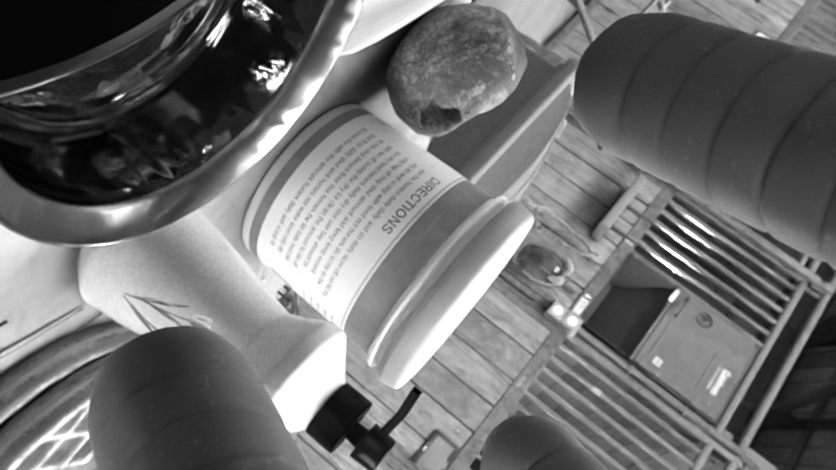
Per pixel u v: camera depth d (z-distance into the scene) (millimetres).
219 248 333
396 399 3345
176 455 54
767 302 3878
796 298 3895
